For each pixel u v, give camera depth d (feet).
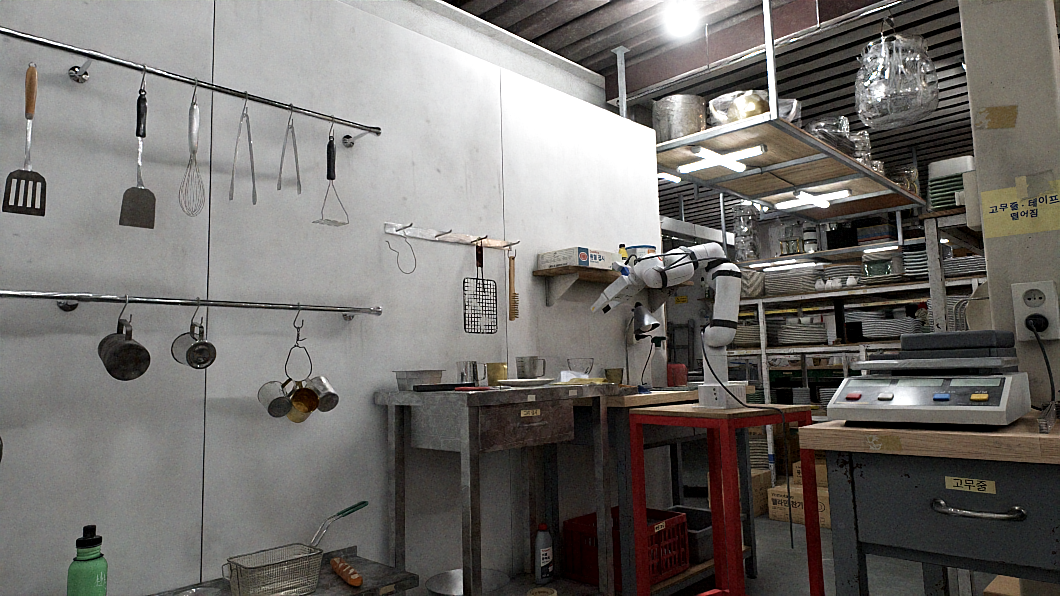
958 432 3.286
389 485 7.067
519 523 8.565
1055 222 4.648
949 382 3.599
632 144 11.251
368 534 7.011
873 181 14.728
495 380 8.013
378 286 7.393
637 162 11.306
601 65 13.302
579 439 8.452
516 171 9.158
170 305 5.420
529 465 8.434
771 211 26.823
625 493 7.894
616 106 13.995
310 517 6.575
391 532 6.994
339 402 6.919
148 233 5.778
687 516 10.485
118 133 5.686
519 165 9.213
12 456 4.968
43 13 5.380
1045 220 4.687
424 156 8.034
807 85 14.754
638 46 12.552
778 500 13.391
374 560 7.031
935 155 19.955
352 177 7.290
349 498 6.895
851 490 3.641
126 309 5.600
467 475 6.231
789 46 11.533
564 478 9.252
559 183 9.788
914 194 16.123
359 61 7.501
